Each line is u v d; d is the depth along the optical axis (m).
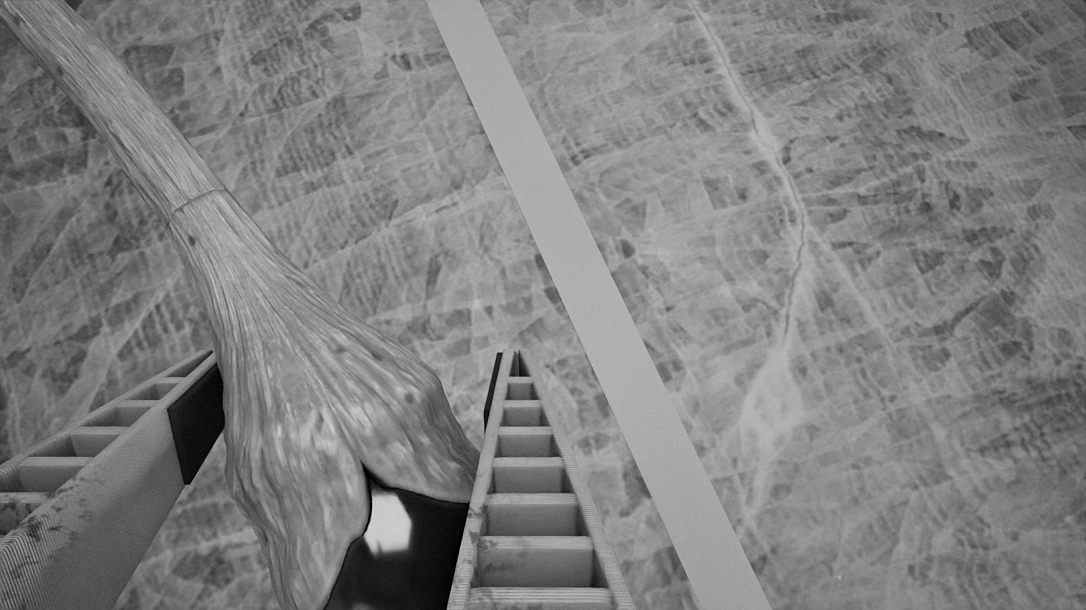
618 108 0.480
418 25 0.488
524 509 0.087
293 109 0.460
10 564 0.080
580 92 0.482
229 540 0.375
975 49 0.522
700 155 0.474
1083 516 0.417
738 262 0.451
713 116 0.485
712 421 0.417
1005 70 0.518
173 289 0.415
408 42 0.483
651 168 0.468
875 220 0.469
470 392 0.411
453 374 0.413
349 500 0.108
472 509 0.086
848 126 0.491
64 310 0.406
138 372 0.399
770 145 0.481
